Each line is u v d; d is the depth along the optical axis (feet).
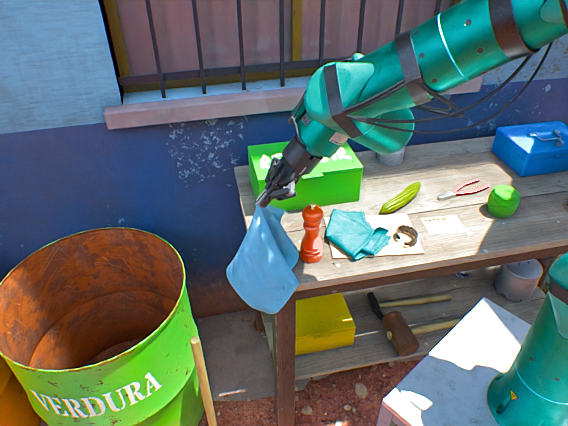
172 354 4.318
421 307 5.704
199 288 6.163
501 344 3.281
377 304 5.645
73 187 4.868
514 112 5.478
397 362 5.931
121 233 5.052
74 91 4.277
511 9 1.816
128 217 5.243
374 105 2.290
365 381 5.706
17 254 5.222
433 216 4.289
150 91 4.689
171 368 4.376
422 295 5.859
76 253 5.066
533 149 4.661
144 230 5.397
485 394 2.977
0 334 4.200
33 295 4.831
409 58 2.104
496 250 3.913
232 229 5.663
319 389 5.623
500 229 4.130
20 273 4.604
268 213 3.440
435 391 3.001
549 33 1.835
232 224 5.616
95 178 4.860
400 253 3.878
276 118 4.877
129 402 4.146
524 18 1.820
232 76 4.792
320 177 4.218
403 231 4.084
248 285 3.628
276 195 3.154
